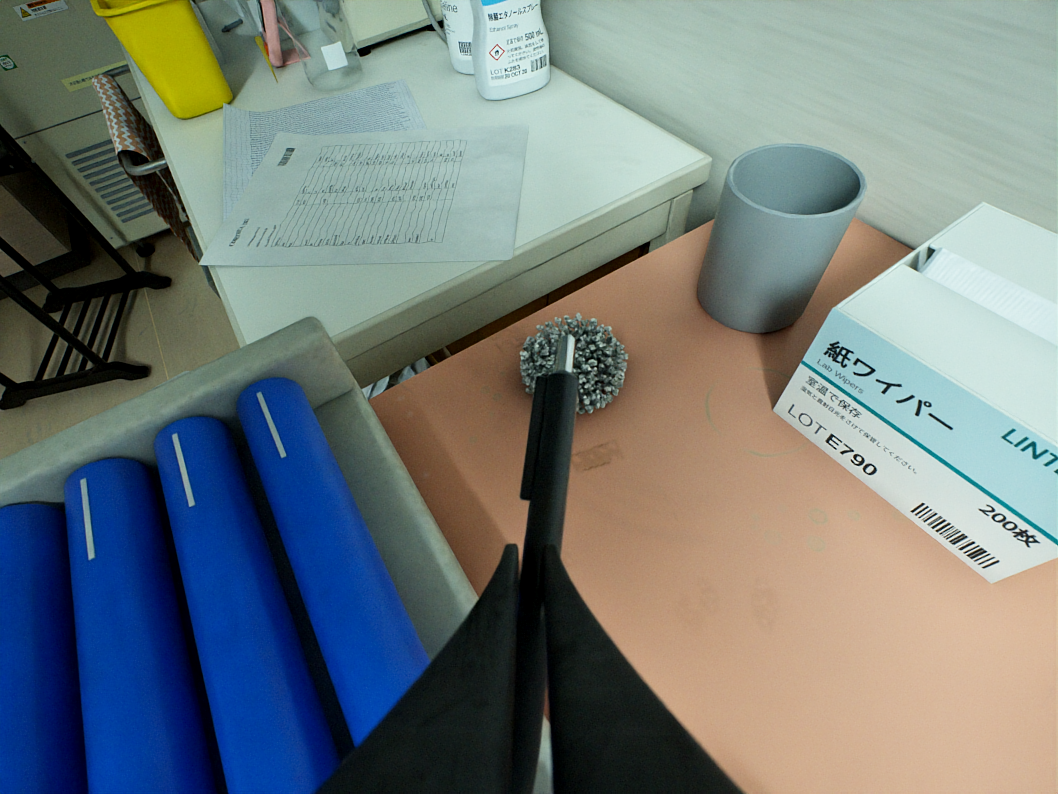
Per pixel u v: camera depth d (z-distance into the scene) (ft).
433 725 0.234
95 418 0.725
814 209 1.030
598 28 1.732
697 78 1.491
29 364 5.120
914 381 0.712
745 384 1.028
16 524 0.672
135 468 0.732
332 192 1.611
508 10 1.645
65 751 0.543
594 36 1.767
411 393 1.094
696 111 1.552
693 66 1.482
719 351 1.081
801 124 1.292
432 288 1.325
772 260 0.932
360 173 1.655
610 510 0.904
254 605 0.584
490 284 1.401
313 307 1.325
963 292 0.748
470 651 0.288
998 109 0.955
